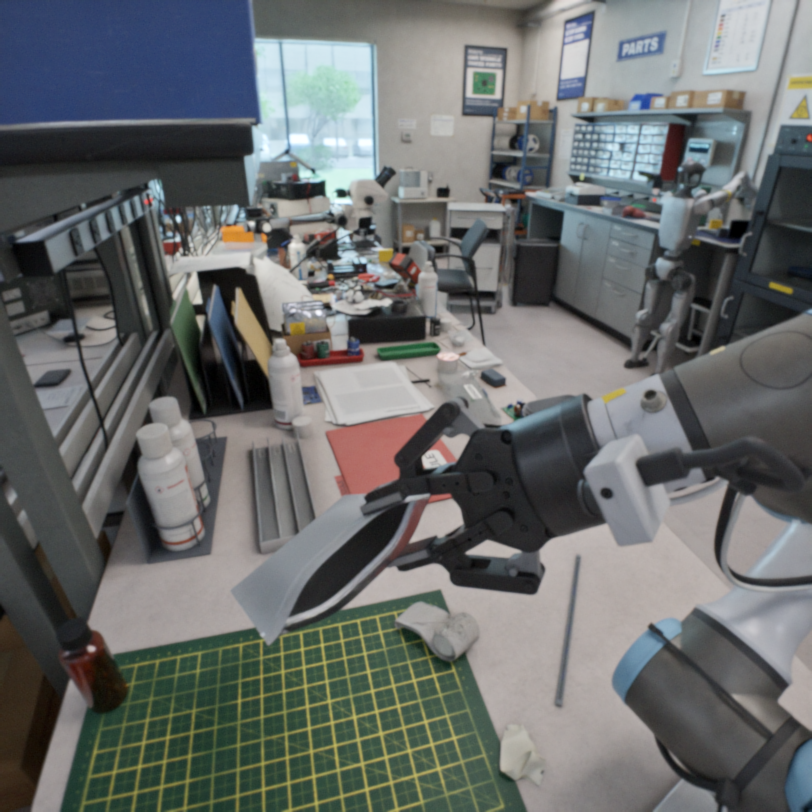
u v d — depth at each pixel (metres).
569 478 0.257
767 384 0.221
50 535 0.641
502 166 5.827
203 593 0.693
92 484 0.759
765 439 0.225
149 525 0.759
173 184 0.503
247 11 0.456
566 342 3.749
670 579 0.727
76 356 1.420
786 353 0.220
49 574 1.290
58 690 0.774
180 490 0.719
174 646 0.615
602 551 0.777
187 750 0.506
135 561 0.741
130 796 0.464
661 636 0.407
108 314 1.754
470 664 0.606
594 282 3.894
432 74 5.429
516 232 4.952
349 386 1.253
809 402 0.213
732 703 0.360
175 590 0.696
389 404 1.174
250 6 0.476
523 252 4.241
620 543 0.199
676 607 0.682
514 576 0.307
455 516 0.846
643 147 3.676
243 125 0.486
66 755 0.496
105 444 0.864
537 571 0.308
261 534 0.772
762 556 0.425
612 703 0.563
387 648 0.622
